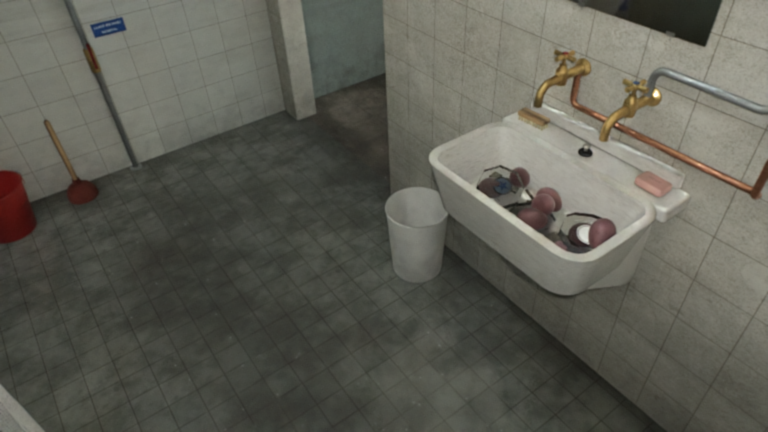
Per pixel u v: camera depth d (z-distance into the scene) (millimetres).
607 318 1772
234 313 2178
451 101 1971
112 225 2599
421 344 2040
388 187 2748
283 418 1838
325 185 2777
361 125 3190
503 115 1778
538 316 2076
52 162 2713
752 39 1103
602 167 1438
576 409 1829
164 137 2984
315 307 2188
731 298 1378
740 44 1124
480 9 1670
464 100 1909
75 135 2711
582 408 1831
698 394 1595
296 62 3049
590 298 1799
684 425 1691
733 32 1125
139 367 2007
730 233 1309
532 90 1632
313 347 2045
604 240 1265
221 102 3075
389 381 1928
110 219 2632
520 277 2067
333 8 3196
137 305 2226
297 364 1993
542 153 1528
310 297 2227
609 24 1341
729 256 1335
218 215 2629
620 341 1767
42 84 2515
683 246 1428
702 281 1426
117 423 1846
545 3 1468
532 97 1643
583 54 1436
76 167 2793
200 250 2453
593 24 1377
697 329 1502
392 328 2098
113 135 2818
